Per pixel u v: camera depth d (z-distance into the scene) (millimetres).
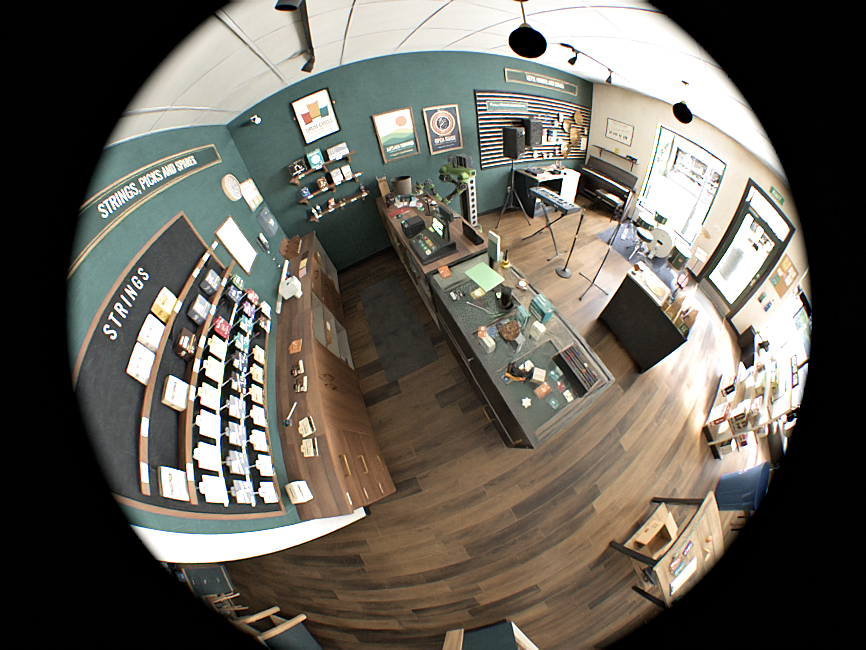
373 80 1365
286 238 2323
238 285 1005
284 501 654
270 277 1674
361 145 1977
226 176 990
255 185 1624
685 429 985
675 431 1042
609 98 1723
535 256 2801
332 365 1569
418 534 1140
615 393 1549
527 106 2133
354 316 2644
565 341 1999
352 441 1226
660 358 1260
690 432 927
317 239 2624
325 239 2697
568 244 2877
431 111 1930
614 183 2800
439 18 489
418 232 1803
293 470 836
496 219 3488
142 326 253
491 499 1275
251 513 400
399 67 1320
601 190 3058
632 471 1038
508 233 3196
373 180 2405
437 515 1245
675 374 1389
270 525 447
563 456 1363
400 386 2016
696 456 711
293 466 851
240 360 827
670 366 1467
